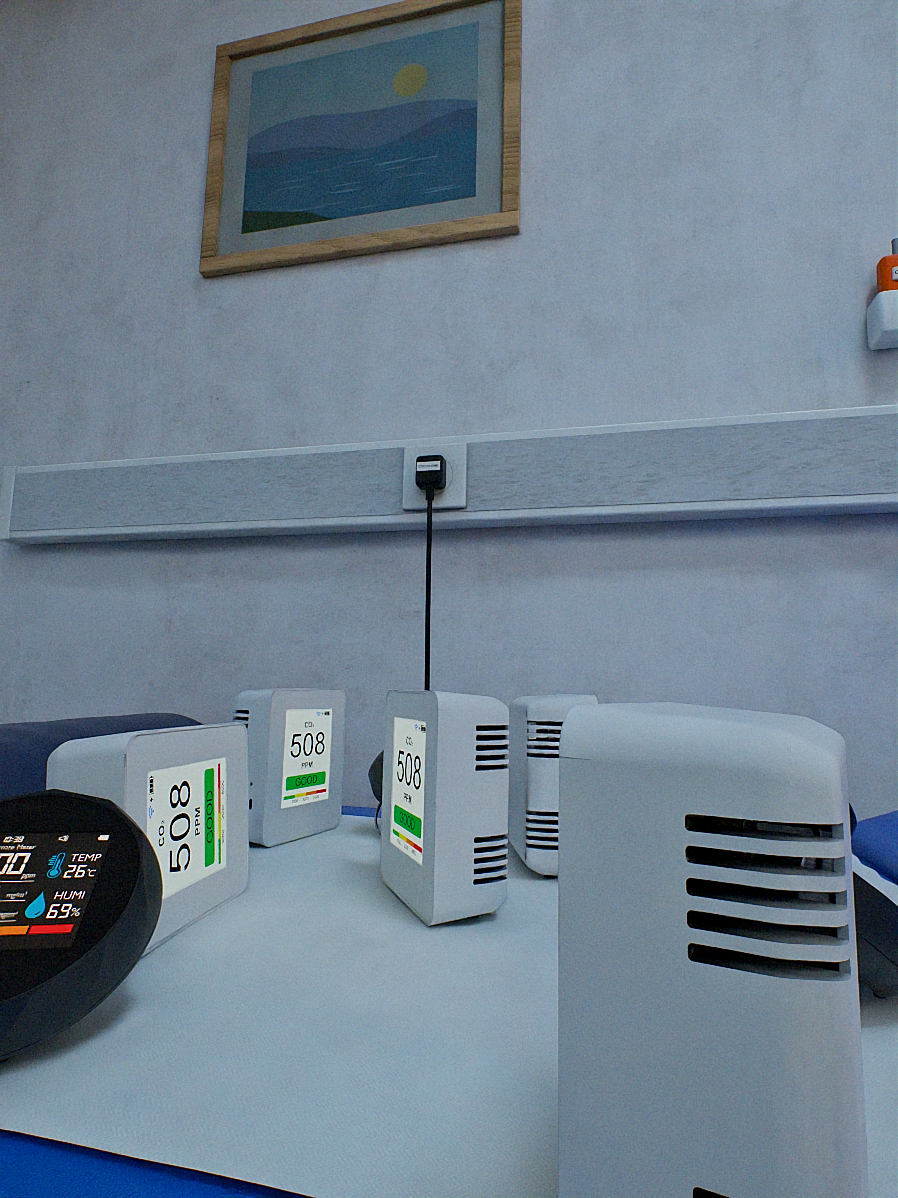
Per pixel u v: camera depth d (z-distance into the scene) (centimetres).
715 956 12.5
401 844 43.1
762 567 80.6
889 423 75.0
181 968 31.7
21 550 108.0
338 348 98.7
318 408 98.2
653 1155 12.1
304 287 101.5
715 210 87.7
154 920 27.2
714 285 86.5
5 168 120.2
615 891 13.0
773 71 88.3
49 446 109.4
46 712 102.7
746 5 90.4
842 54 86.4
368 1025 26.8
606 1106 12.6
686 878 12.4
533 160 95.0
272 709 56.4
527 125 96.0
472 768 38.8
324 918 39.0
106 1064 23.6
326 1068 23.8
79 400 109.1
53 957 23.9
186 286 106.9
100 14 119.5
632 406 87.0
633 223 90.2
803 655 78.2
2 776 49.6
